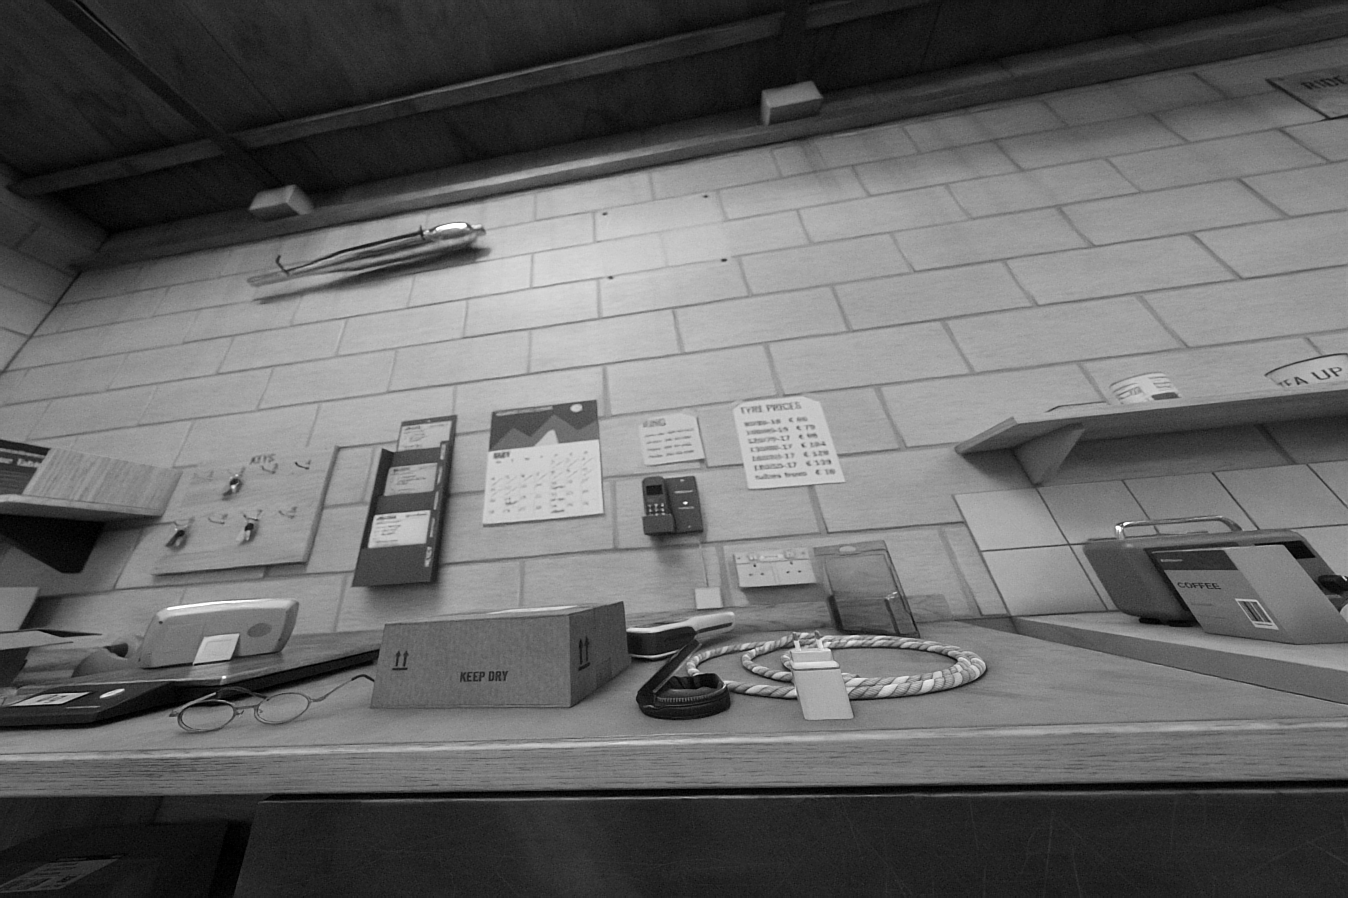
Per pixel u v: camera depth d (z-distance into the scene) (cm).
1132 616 66.1
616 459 101.4
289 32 137.0
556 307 128.3
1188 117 124.1
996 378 95.9
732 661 54.5
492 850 28.8
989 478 86.2
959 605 76.8
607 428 105.8
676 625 62.5
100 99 150.5
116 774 34.8
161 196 182.2
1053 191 119.0
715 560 87.1
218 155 159.6
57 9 116.5
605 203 148.6
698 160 151.9
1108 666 40.3
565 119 163.2
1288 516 74.5
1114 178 117.7
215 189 180.6
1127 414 70.1
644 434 102.9
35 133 158.9
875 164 135.9
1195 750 25.8
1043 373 94.8
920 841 25.8
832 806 27.2
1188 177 114.0
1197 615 51.7
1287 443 80.8
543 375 116.9
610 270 132.3
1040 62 147.3
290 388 130.0
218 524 108.1
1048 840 25.0
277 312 148.9
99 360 152.1
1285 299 94.0
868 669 45.6
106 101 151.1
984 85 138.1
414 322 135.3
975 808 26.1
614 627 54.0
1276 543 58.3
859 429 95.3
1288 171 109.8
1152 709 29.3
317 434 119.6
